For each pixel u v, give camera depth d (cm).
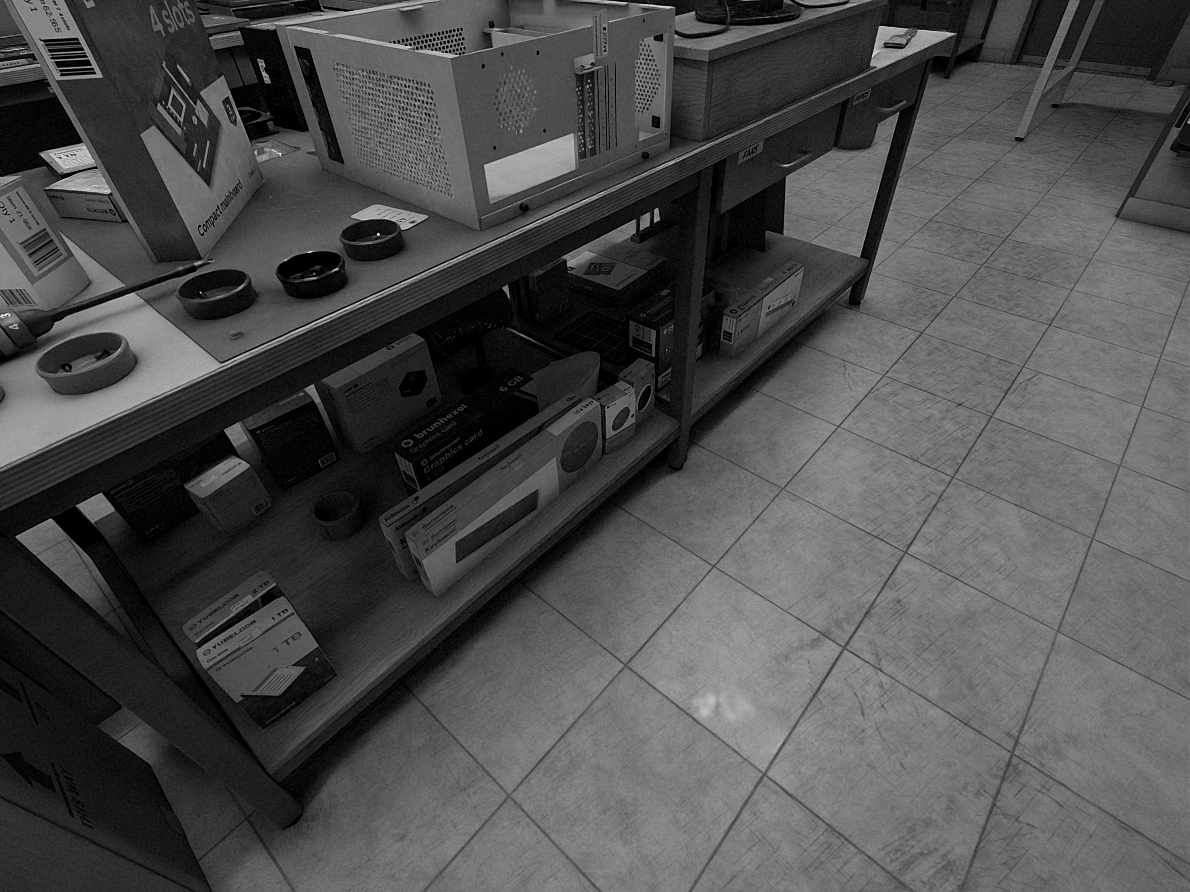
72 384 52.2
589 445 126.6
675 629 121.8
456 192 74.2
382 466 133.6
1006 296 212.8
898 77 148.3
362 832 97.0
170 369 55.4
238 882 92.5
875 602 125.1
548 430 116.9
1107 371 180.0
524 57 69.4
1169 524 137.9
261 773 86.8
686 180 102.6
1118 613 121.9
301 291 63.2
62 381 51.8
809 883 90.6
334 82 79.0
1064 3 432.5
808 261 199.0
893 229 254.7
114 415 50.8
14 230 59.3
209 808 100.1
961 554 133.3
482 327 135.1
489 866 93.2
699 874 91.8
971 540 136.0
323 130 86.9
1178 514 140.0
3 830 61.0
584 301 183.7
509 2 101.3
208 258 71.6
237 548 117.9
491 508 109.5
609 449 134.0
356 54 72.8
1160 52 413.5
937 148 326.9
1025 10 440.0
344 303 63.0
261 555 116.5
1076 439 159.0
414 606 107.4
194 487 114.1
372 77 73.3
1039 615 122.0
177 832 94.8
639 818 97.4
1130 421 163.6
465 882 91.8
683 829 96.2
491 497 108.1
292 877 92.8
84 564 137.3
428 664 117.6
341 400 125.9
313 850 95.3
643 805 98.8
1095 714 107.6
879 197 186.8
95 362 55.8
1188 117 221.4
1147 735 104.8
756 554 134.7
